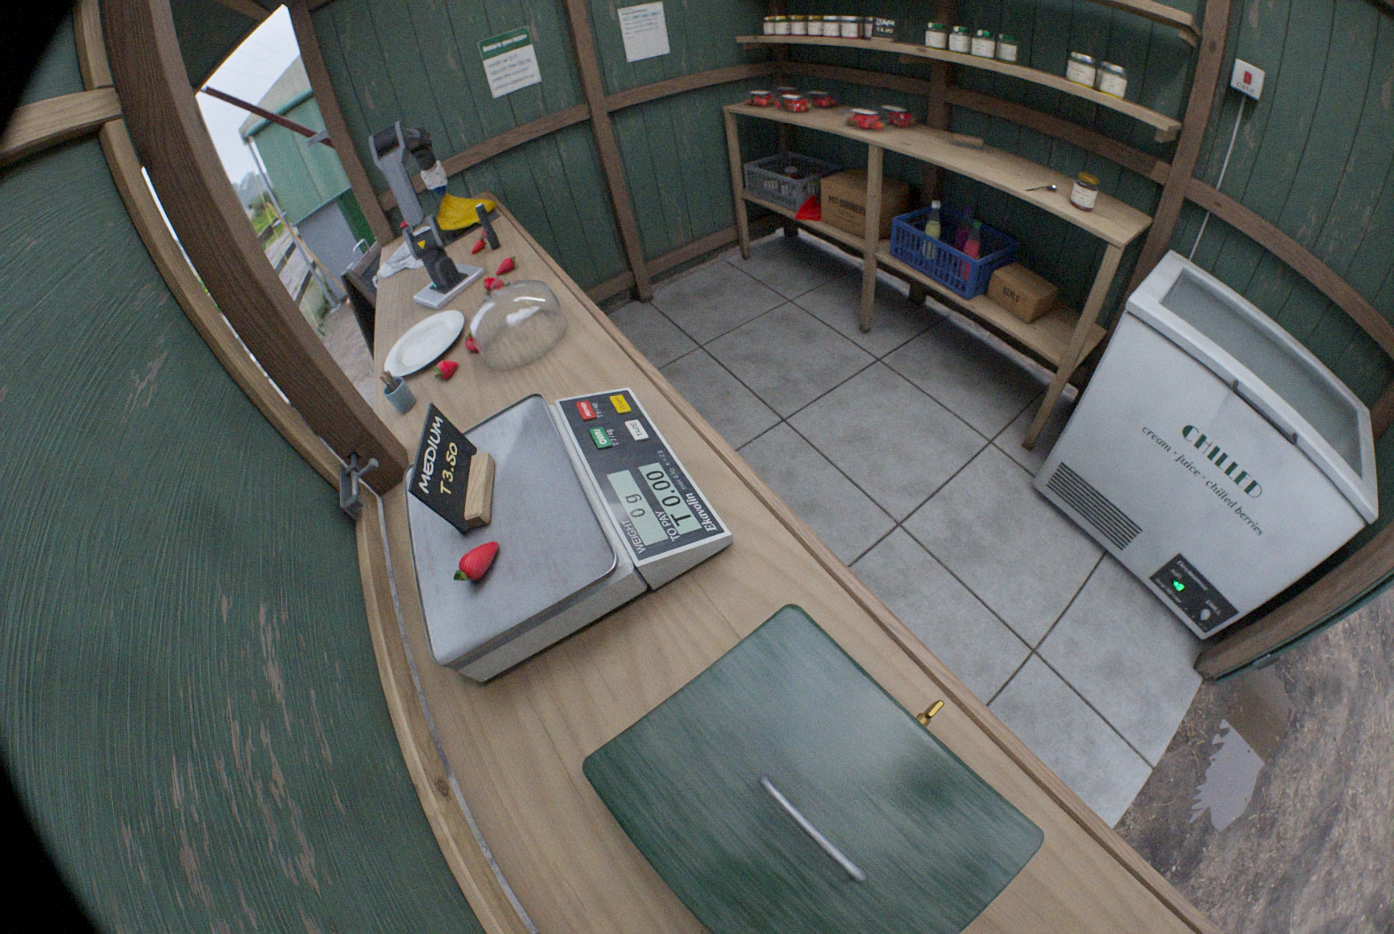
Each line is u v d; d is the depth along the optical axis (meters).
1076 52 0.949
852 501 1.581
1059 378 1.361
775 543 0.521
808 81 1.931
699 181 2.202
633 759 0.309
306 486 0.419
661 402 0.669
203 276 0.254
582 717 0.410
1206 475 0.887
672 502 0.510
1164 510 1.052
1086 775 0.938
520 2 1.120
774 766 0.303
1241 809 0.689
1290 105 0.478
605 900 0.292
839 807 0.279
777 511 0.547
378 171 1.220
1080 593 1.284
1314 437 0.583
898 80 1.510
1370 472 0.495
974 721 0.385
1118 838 0.274
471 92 1.269
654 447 0.570
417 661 0.442
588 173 1.827
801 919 0.226
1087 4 0.794
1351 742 0.592
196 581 0.176
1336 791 0.510
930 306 2.223
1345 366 0.681
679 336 2.201
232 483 0.271
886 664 0.428
